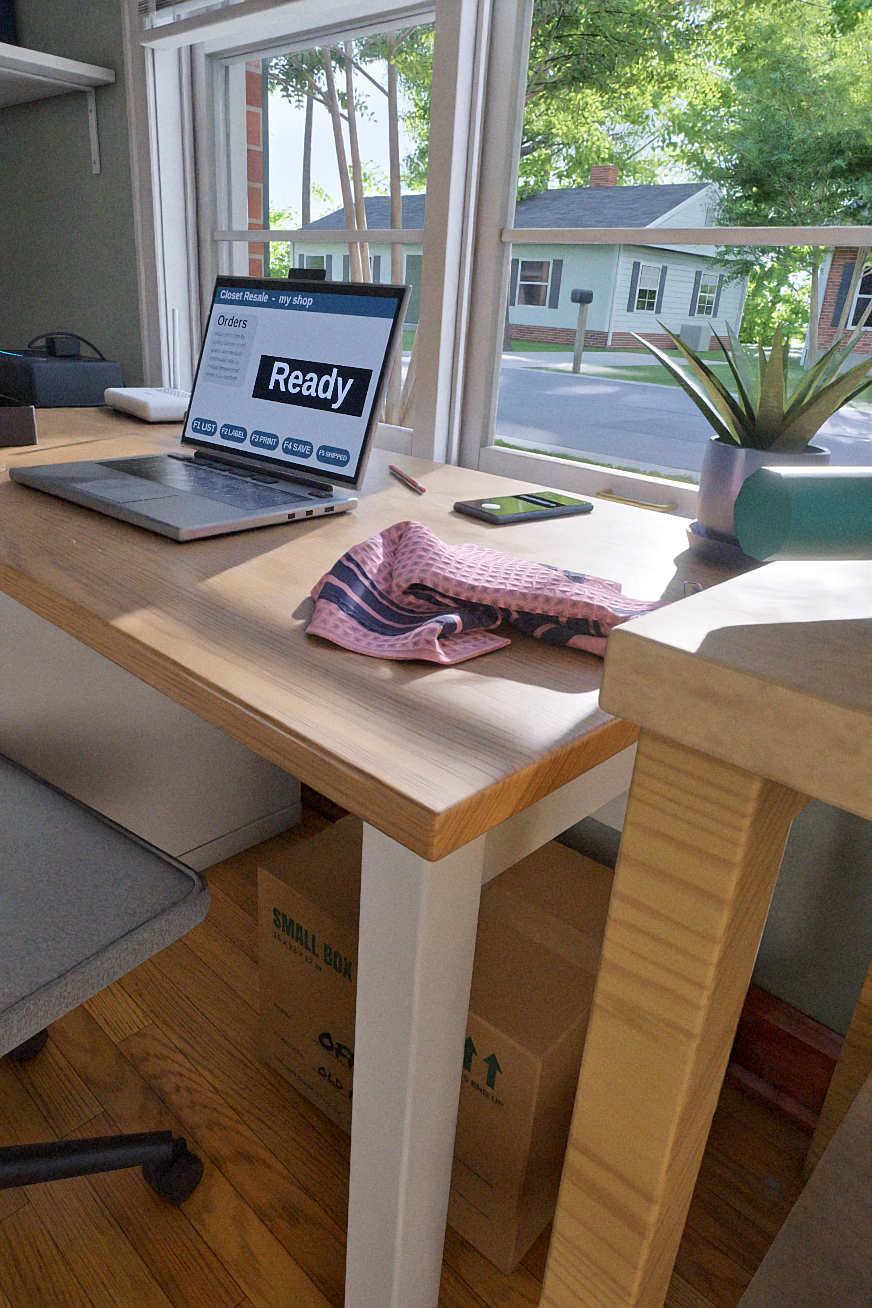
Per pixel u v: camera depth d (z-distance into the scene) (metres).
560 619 0.583
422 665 0.530
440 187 1.191
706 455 0.795
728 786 0.270
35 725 1.184
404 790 0.394
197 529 0.749
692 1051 0.305
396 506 0.931
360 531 0.823
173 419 1.376
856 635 0.272
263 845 1.572
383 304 0.877
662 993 0.308
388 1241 0.545
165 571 0.672
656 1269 0.368
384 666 0.525
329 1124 1.052
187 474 0.947
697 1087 0.321
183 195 1.645
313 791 1.707
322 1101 1.058
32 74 1.598
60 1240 0.907
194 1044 1.151
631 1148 0.337
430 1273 0.587
